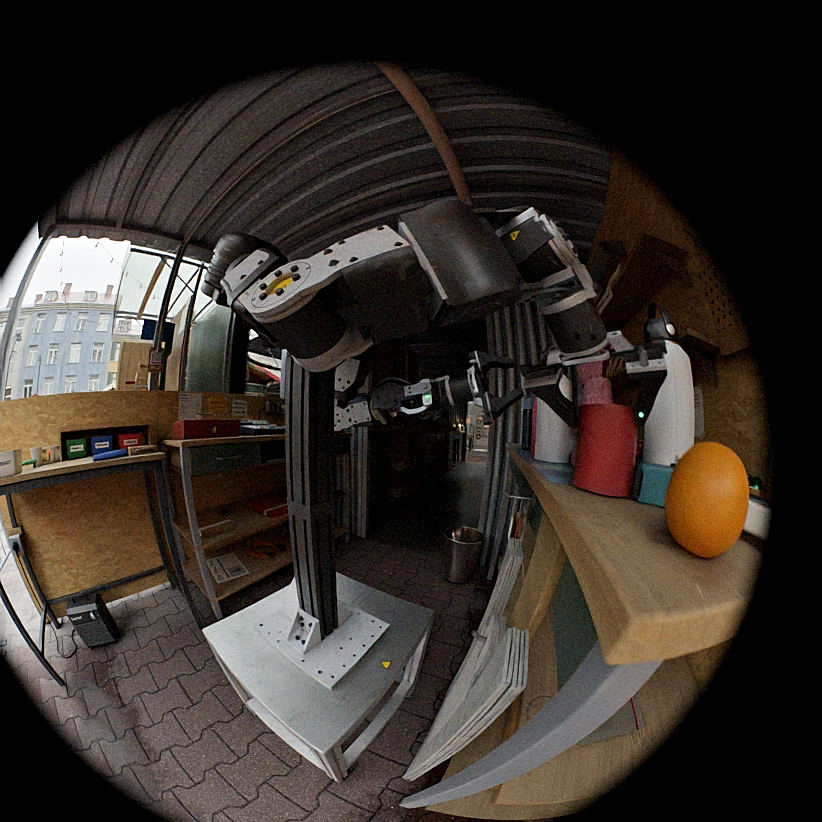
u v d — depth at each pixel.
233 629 0.429
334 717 0.252
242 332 1.681
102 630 0.443
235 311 0.162
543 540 0.210
